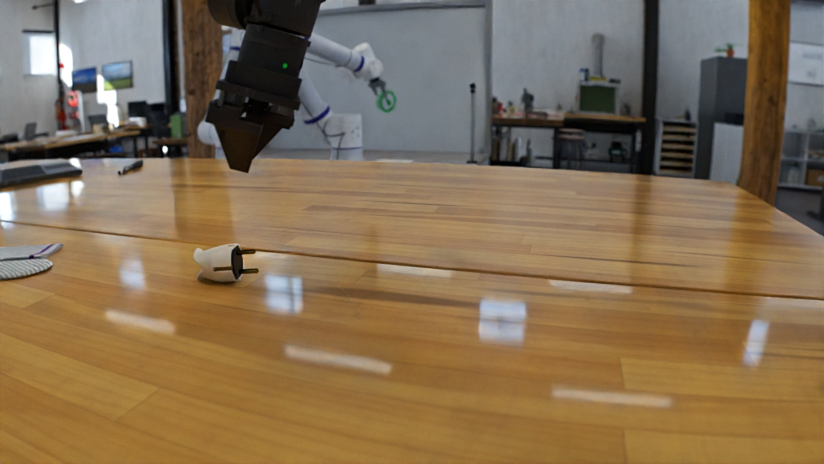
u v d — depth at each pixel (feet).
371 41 12.135
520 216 2.385
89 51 33.838
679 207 2.582
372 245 1.953
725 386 0.929
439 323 1.288
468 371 1.058
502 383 1.007
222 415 0.896
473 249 1.891
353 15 12.097
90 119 29.484
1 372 0.974
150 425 0.850
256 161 4.488
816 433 0.739
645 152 23.670
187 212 2.546
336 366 1.084
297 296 1.466
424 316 1.331
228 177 3.636
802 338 1.090
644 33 22.738
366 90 12.504
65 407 0.877
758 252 1.791
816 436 0.731
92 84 34.390
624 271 1.629
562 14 23.914
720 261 1.699
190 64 13.915
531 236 2.053
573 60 24.363
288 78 1.324
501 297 1.445
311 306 1.397
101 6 32.506
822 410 0.800
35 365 1.020
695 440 0.779
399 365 1.088
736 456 0.722
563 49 24.373
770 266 1.627
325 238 2.051
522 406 0.925
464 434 0.850
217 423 0.871
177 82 31.766
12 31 30.912
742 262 1.681
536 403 0.932
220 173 3.843
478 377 1.033
